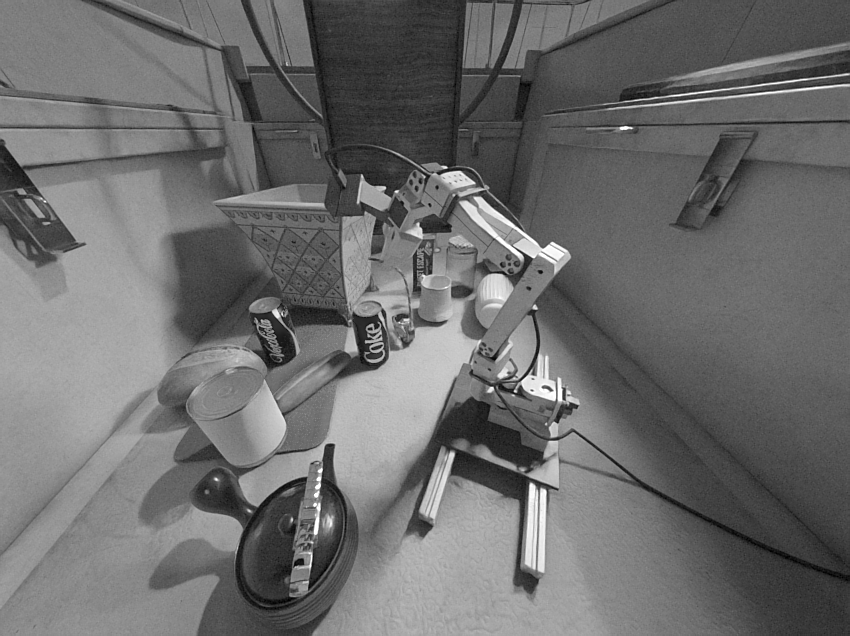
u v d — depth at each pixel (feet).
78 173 1.235
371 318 1.464
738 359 1.174
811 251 0.950
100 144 1.280
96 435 1.252
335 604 0.836
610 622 0.802
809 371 0.970
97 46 2.813
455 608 0.828
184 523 1.011
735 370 1.187
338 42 2.042
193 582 0.879
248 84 5.217
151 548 0.951
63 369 1.144
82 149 1.205
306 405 1.426
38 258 1.083
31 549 0.954
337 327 1.991
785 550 0.937
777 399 1.057
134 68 3.164
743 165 1.123
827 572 0.883
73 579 0.886
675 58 2.886
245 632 0.790
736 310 1.172
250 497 1.082
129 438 1.297
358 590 0.861
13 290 1.008
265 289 2.505
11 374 0.992
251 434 1.075
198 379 1.304
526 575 0.888
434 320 1.999
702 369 1.318
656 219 1.512
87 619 0.813
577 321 2.067
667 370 1.494
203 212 2.021
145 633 0.790
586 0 4.793
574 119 2.062
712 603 0.833
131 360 1.431
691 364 1.367
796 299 0.992
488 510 1.040
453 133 2.391
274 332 1.528
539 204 2.739
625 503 1.057
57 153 1.115
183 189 1.842
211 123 2.075
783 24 2.123
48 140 1.088
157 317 1.596
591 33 3.877
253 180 4.295
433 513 0.977
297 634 0.787
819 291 0.937
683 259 1.379
